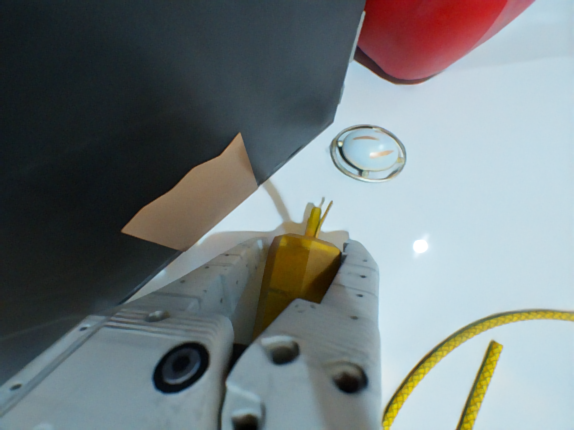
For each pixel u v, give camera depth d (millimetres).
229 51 58
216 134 77
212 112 69
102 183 60
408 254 122
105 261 83
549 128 140
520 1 101
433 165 135
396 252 122
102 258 81
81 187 56
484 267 119
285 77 81
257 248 109
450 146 138
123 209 71
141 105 53
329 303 65
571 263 119
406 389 103
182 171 78
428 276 119
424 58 119
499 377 106
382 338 112
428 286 117
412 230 125
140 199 73
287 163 137
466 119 143
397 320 114
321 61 89
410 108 146
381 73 153
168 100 56
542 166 133
